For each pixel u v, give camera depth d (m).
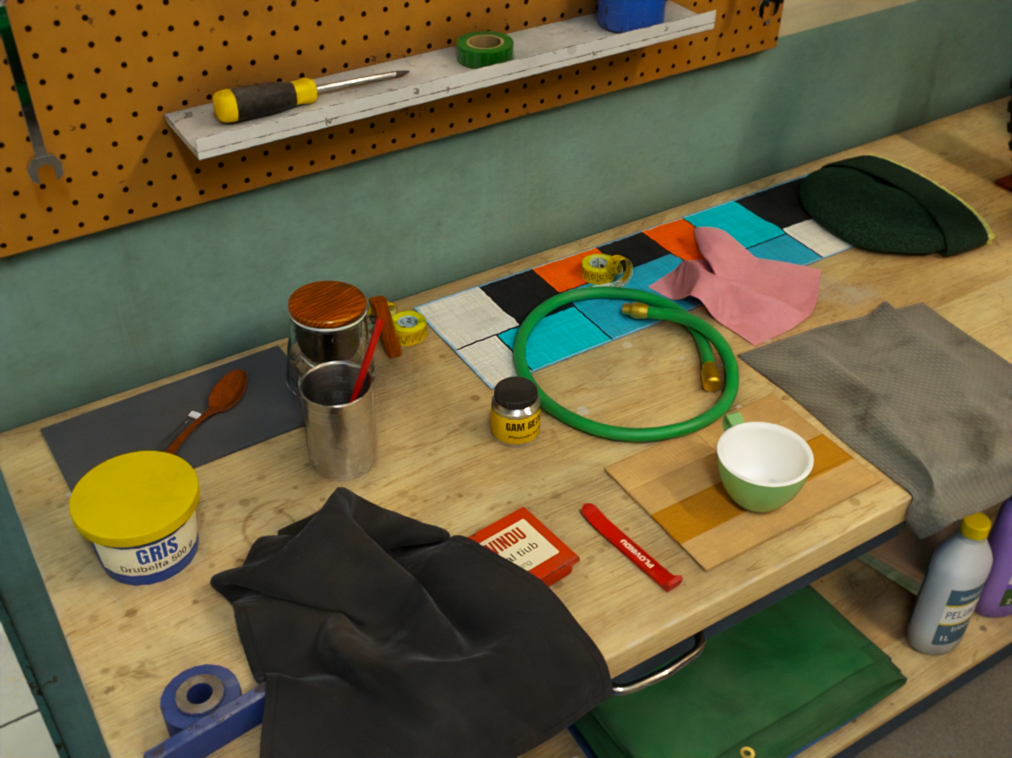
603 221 1.558
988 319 1.397
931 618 1.718
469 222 1.428
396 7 1.180
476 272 1.482
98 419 1.240
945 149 1.758
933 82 1.789
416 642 0.974
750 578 1.064
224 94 1.067
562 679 0.973
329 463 1.154
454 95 1.280
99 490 1.046
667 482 1.161
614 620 1.024
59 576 1.064
